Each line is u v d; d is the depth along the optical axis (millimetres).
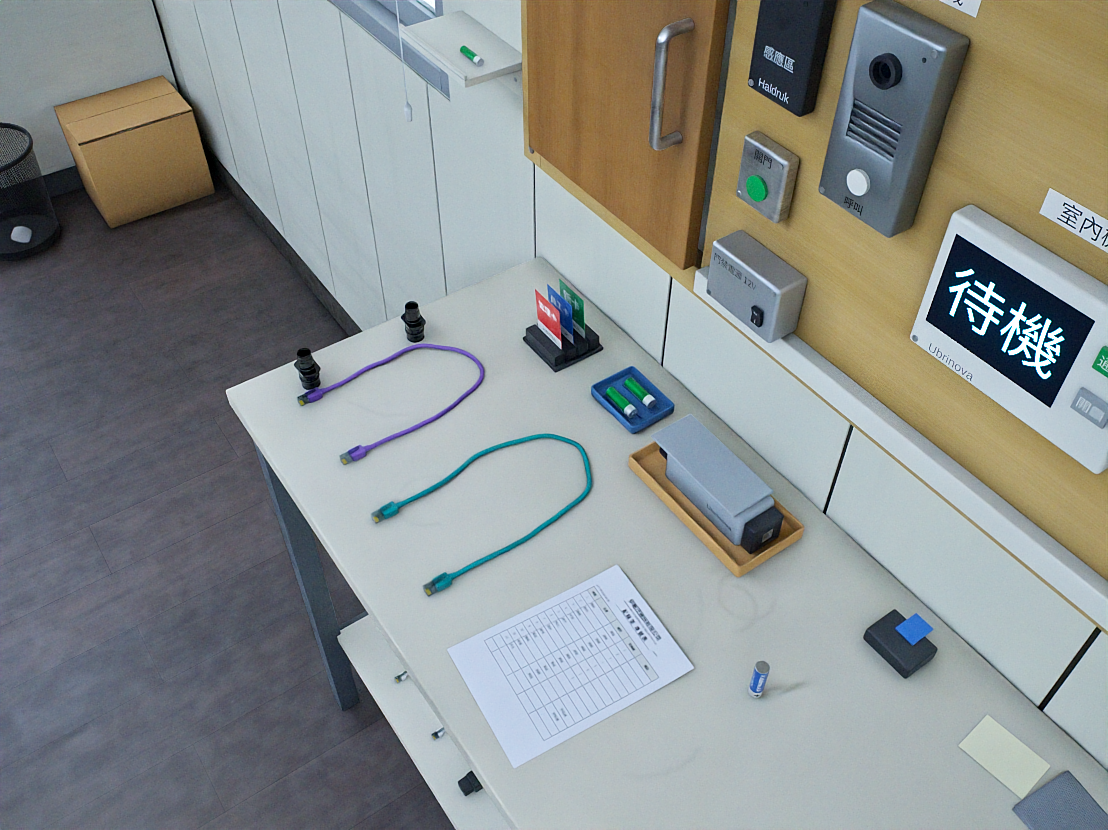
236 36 2348
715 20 930
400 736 1610
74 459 2315
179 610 2043
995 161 768
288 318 2651
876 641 1054
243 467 2302
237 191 2958
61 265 2795
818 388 1031
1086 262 740
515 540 1160
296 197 2494
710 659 1057
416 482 1217
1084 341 741
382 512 1175
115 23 2813
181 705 1902
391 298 2208
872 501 1113
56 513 2209
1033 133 732
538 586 1117
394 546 1153
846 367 1009
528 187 1471
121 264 2800
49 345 2574
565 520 1180
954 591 1062
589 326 1411
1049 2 682
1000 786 966
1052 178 734
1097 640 925
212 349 2568
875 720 1012
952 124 786
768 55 890
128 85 2916
